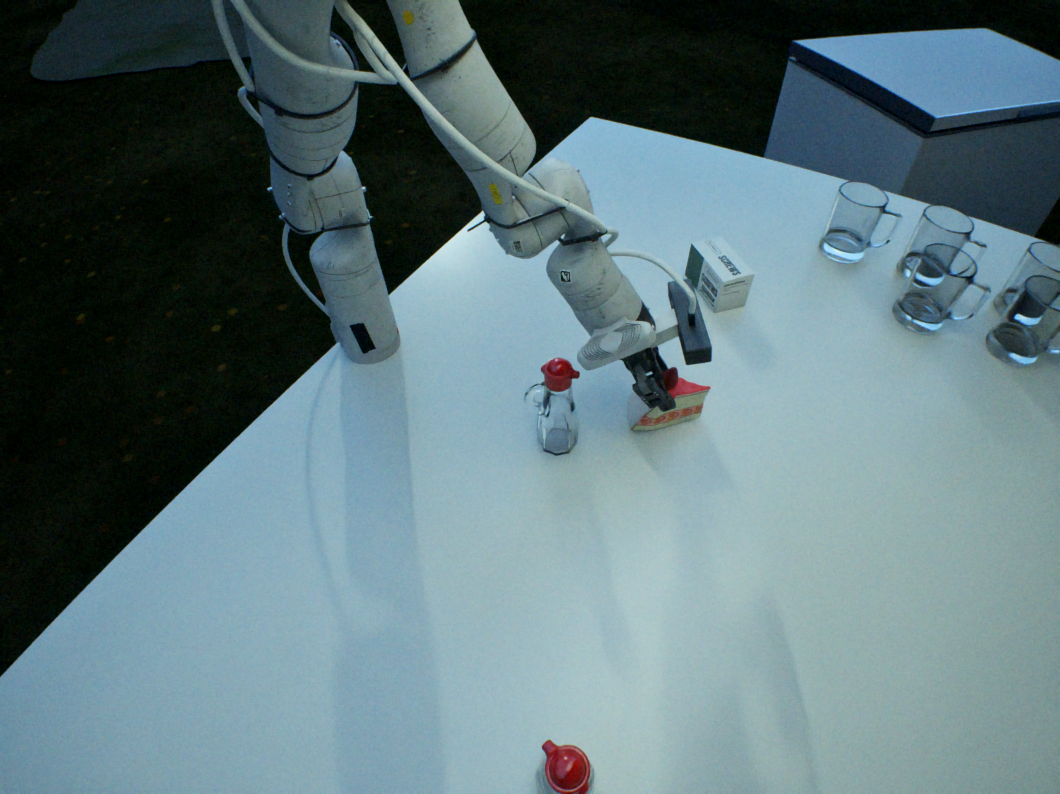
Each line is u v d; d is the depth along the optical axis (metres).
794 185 1.228
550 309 0.973
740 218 1.143
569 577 0.664
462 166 0.486
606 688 0.582
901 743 0.528
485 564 0.678
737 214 1.153
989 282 1.001
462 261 1.068
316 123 0.484
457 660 0.605
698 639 0.612
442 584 0.662
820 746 0.533
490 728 0.559
